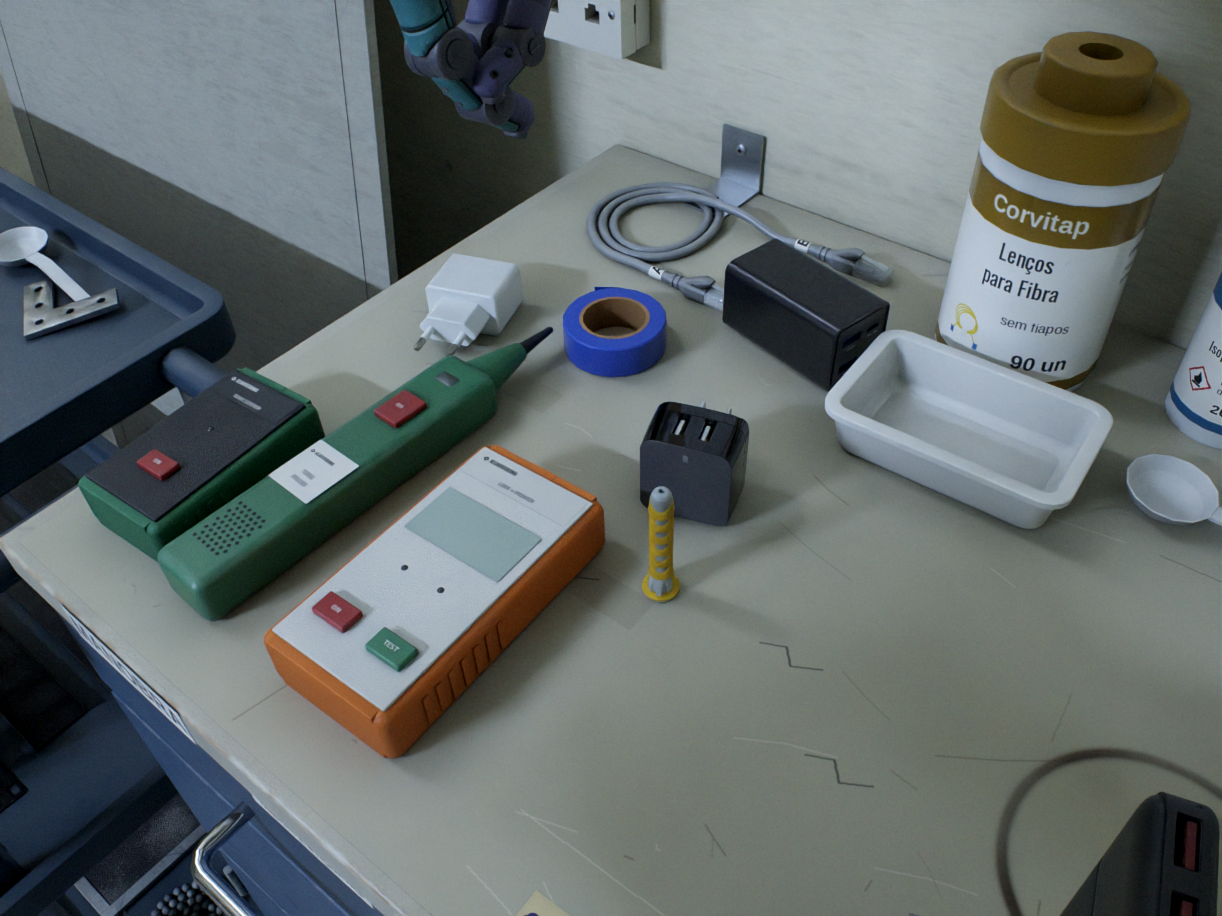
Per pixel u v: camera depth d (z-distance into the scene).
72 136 0.938
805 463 0.492
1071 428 0.481
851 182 0.627
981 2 0.514
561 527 0.427
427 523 0.430
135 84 0.821
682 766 0.380
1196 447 0.492
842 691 0.401
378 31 0.827
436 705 0.388
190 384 0.578
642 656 0.416
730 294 0.550
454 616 0.396
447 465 0.498
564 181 0.691
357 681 0.376
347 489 0.457
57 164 0.988
